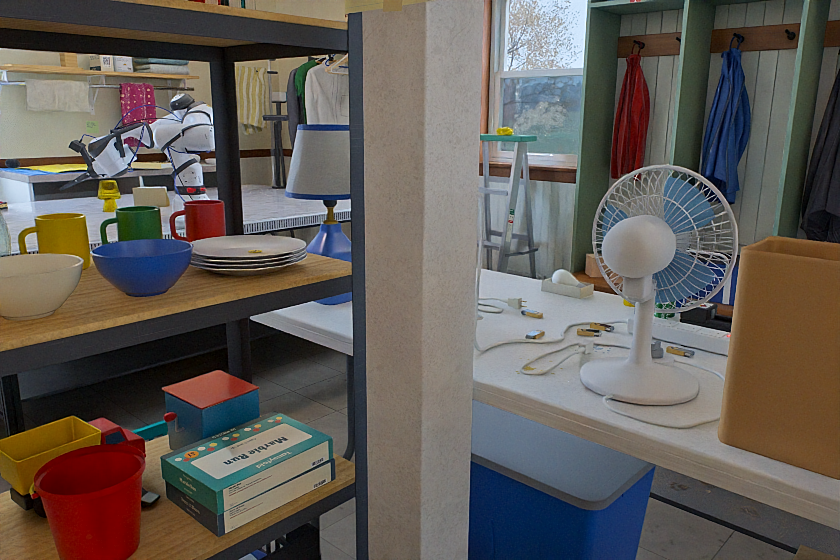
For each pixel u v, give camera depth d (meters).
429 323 1.116
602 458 1.680
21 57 3.913
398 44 1.037
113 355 2.817
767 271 0.941
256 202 3.469
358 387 1.299
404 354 1.147
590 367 1.279
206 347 2.922
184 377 3.210
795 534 2.026
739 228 3.085
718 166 2.944
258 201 3.509
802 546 1.480
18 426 2.343
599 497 1.499
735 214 3.087
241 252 1.231
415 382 1.141
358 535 1.372
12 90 3.907
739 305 0.973
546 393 1.206
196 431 1.355
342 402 2.945
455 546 1.286
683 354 1.396
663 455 1.039
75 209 3.170
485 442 1.757
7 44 1.153
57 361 0.880
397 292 1.133
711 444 1.023
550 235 3.806
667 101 3.208
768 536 2.016
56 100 3.873
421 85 1.020
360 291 1.260
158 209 1.289
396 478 1.218
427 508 1.199
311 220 3.078
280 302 1.130
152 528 1.167
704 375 1.296
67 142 4.173
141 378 3.194
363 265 1.255
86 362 2.736
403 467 1.199
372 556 1.307
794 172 2.732
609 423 1.096
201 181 2.796
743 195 3.050
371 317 1.189
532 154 3.882
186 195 2.753
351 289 1.246
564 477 1.590
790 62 2.834
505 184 3.955
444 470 1.218
